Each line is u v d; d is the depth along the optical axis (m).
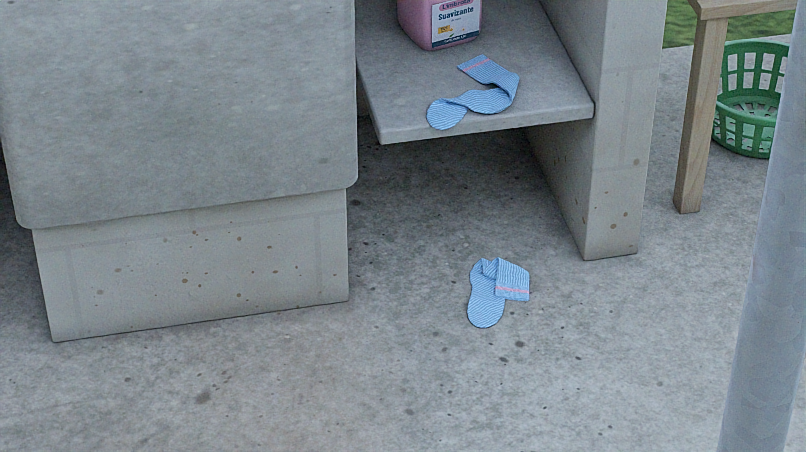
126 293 2.633
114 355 2.646
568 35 2.734
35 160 2.404
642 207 2.781
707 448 2.489
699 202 2.925
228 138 2.455
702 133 2.824
